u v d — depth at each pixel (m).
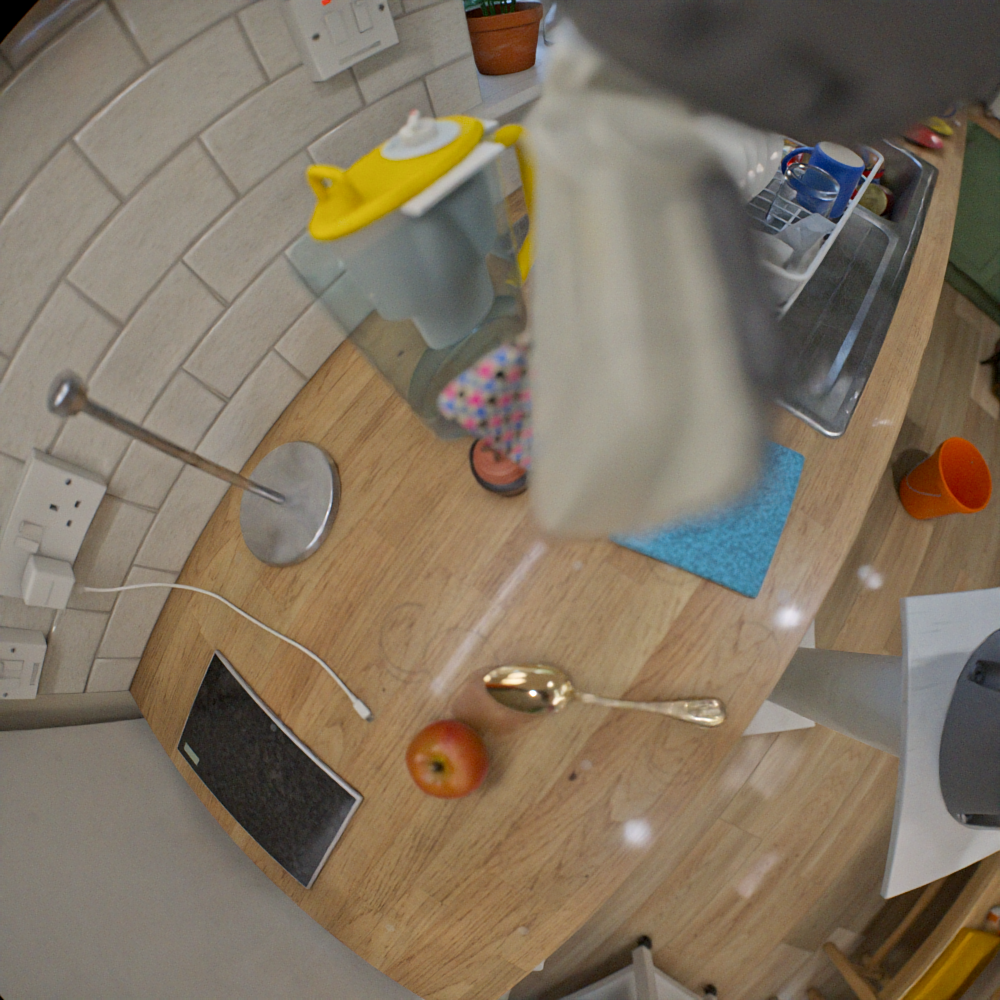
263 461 0.399
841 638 1.228
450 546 0.388
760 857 1.059
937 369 1.479
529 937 0.293
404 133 0.168
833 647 1.222
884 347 0.443
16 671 0.154
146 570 0.326
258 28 0.115
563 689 0.354
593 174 0.073
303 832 0.307
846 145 0.051
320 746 0.339
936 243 0.505
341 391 0.431
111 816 0.198
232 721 0.334
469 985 0.272
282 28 0.129
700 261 0.063
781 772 1.131
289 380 0.407
